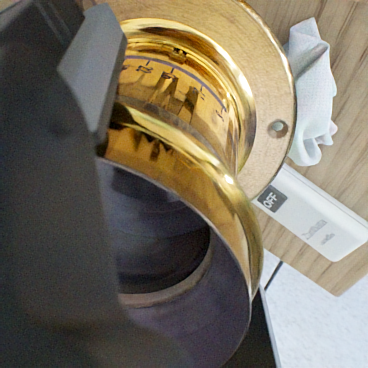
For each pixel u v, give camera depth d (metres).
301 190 0.240
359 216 0.240
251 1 0.195
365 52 0.178
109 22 0.063
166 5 0.122
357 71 0.186
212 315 0.097
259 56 0.127
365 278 0.741
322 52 0.180
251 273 0.083
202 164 0.071
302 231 0.260
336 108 0.205
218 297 0.095
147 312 0.105
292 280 0.721
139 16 0.125
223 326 0.091
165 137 0.069
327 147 0.224
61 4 0.058
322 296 0.711
